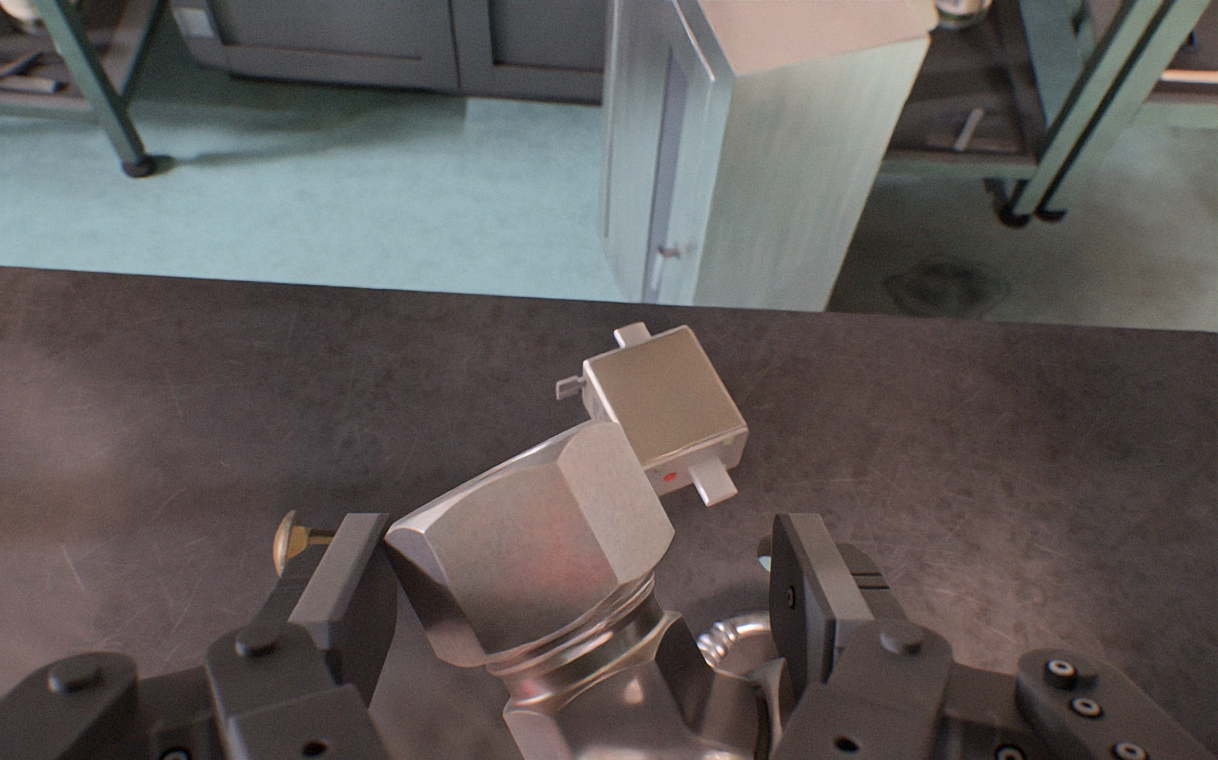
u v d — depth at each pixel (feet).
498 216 5.146
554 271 4.980
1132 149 5.549
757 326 1.421
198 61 5.147
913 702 0.386
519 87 5.185
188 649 1.160
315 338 1.381
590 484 0.487
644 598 0.506
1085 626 1.216
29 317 1.380
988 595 1.230
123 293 1.406
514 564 0.471
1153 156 5.527
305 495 1.261
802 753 0.330
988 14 5.451
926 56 5.273
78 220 5.015
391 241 5.034
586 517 0.473
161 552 1.217
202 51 5.092
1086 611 1.226
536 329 1.403
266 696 0.386
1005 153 4.938
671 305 1.434
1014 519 1.284
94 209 5.055
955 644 1.197
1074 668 0.401
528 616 0.471
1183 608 1.234
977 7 5.290
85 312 1.387
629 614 0.496
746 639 1.189
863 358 1.400
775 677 0.523
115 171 5.185
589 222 5.151
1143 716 0.383
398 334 1.390
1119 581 1.247
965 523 1.278
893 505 1.286
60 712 0.378
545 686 0.492
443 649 0.516
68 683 0.388
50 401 1.316
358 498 1.262
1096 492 1.308
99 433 1.295
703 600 1.211
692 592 1.216
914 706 0.384
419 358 1.371
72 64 4.603
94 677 0.394
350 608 0.463
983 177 5.411
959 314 4.941
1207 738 1.157
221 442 1.294
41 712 0.378
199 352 1.362
